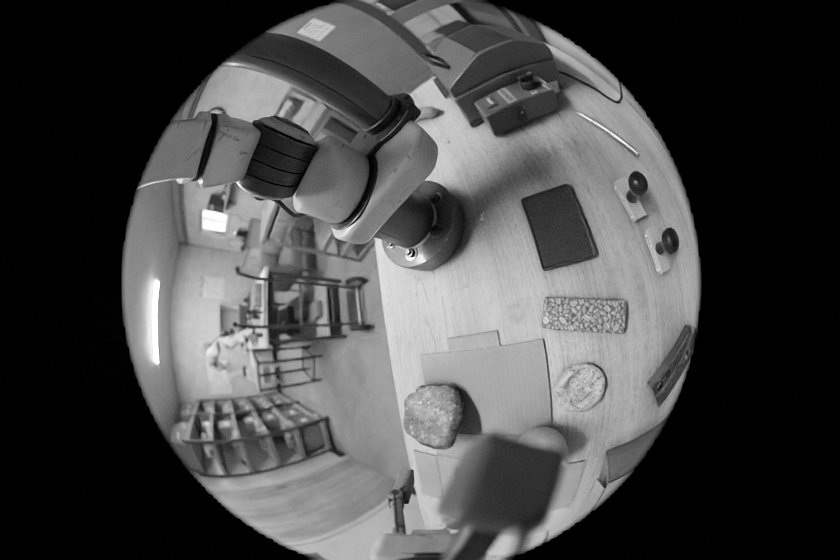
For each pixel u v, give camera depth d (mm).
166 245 1660
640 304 152
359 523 800
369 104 165
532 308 254
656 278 135
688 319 75
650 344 132
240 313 1869
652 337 131
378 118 184
